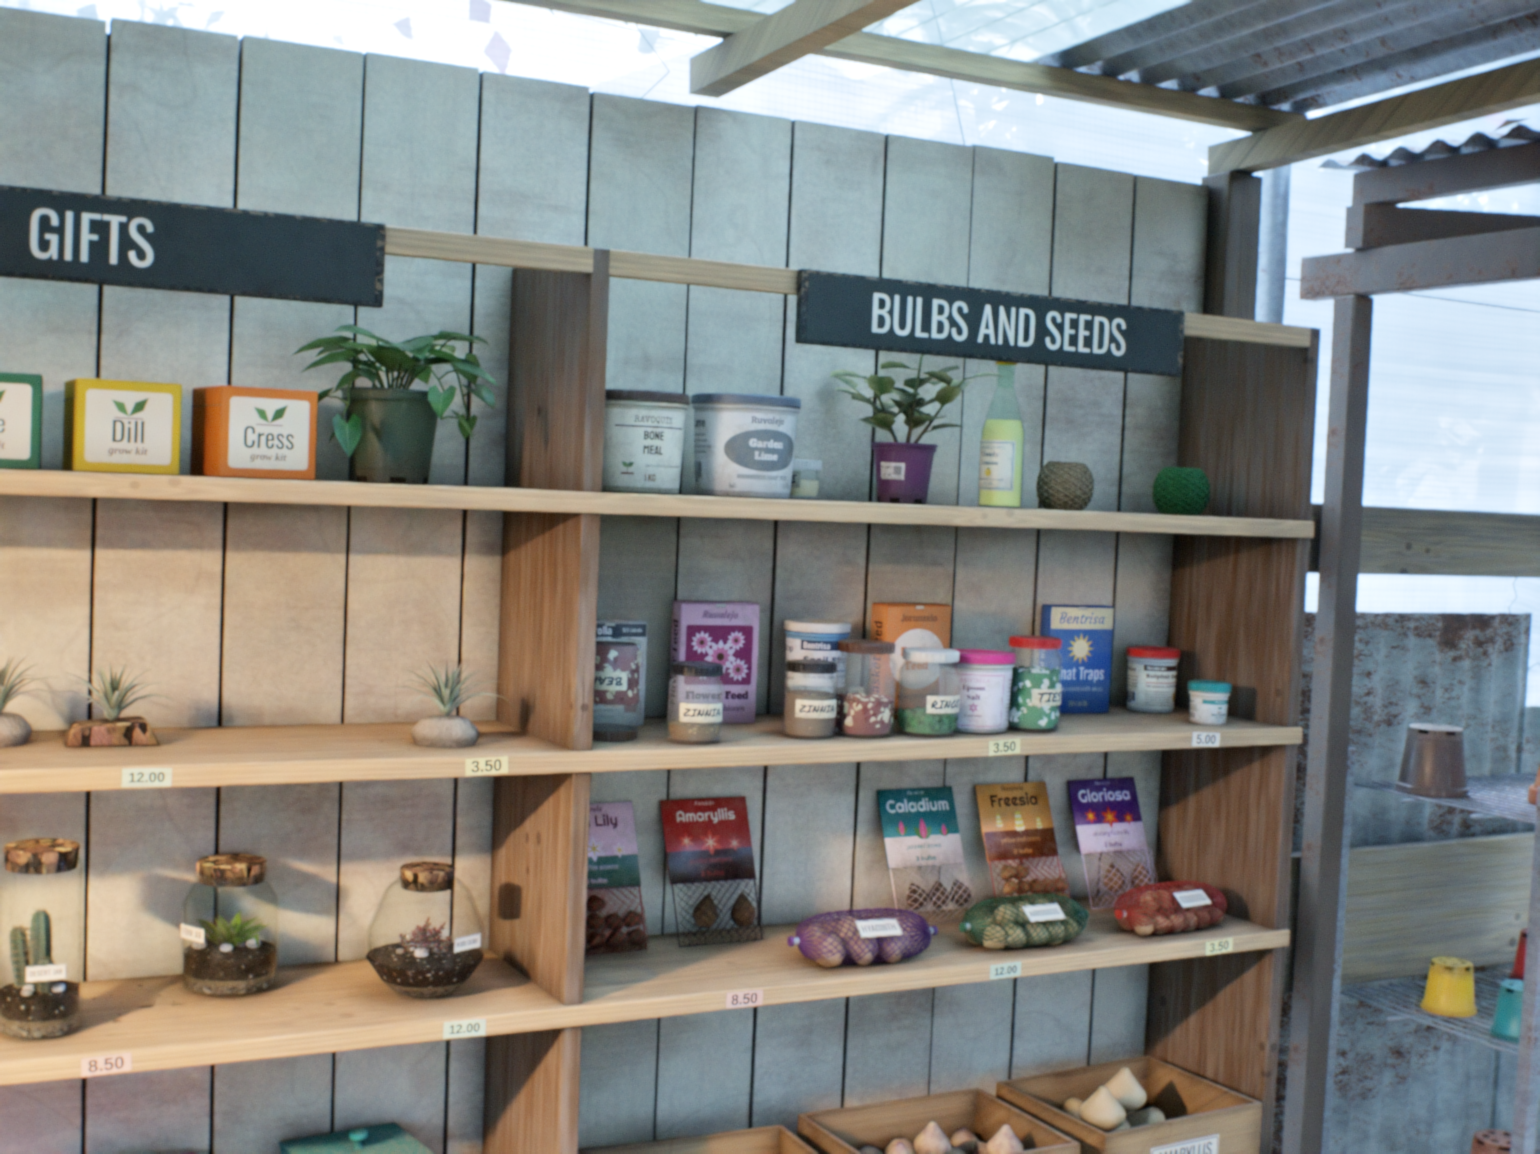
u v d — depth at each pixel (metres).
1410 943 3.165
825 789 2.547
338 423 1.968
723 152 2.410
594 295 2.040
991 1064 2.719
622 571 2.376
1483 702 3.335
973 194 2.602
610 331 2.346
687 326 2.403
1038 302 2.314
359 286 1.900
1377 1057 3.262
